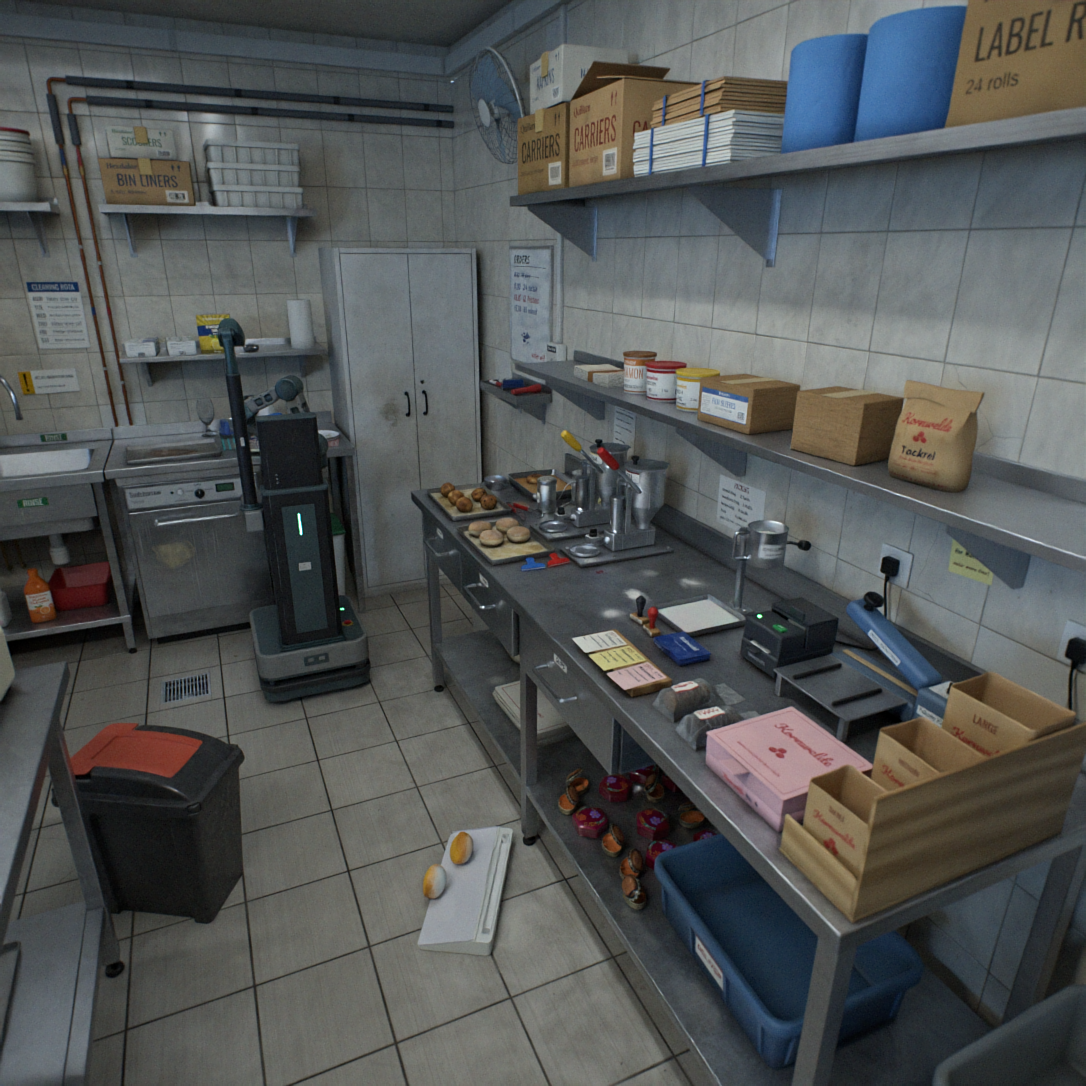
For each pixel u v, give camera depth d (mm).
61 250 3501
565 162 2368
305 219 3864
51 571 3926
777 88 1681
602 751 1761
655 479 2327
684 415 2048
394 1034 1871
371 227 4002
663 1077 1774
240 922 2178
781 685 1630
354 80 3749
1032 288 1385
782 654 1681
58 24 3207
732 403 1863
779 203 1923
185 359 3541
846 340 1796
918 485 1443
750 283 2071
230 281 3820
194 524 3520
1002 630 1536
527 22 2963
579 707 1847
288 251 3881
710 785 1366
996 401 1479
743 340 2131
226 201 3445
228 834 2211
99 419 3787
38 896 2264
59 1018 1650
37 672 1723
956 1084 1192
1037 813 1205
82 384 3709
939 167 1517
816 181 1810
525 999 1957
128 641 3592
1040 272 1368
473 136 3747
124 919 2187
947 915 1766
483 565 2315
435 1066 1796
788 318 1959
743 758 1328
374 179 3932
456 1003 1946
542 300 3266
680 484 2525
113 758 2073
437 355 3909
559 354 3135
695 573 2262
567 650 1825
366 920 2186
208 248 3734
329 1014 1917
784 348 1988
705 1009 1674
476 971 2033
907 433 1432
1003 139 1097
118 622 3541
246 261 3819
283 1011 1924
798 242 1890
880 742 1208
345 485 4222
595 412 2903
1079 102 1026
